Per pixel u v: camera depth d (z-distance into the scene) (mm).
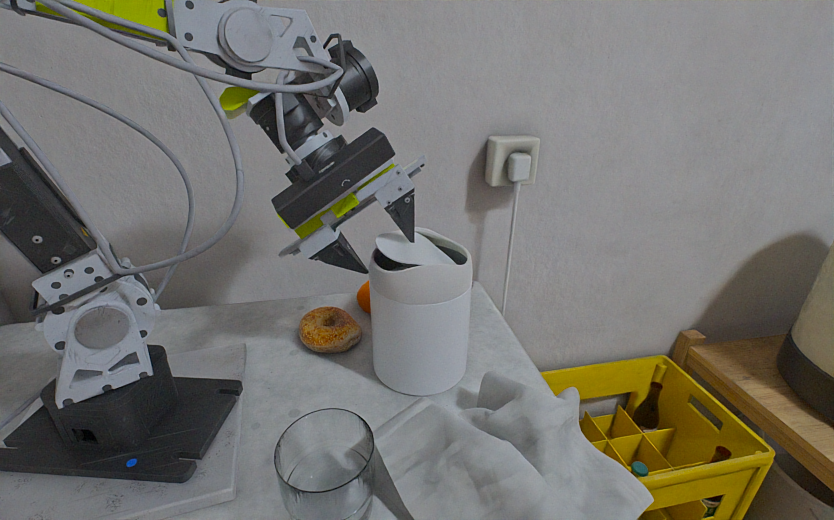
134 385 406
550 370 1030
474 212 812
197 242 741
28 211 319
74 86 612
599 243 895
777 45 778
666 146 826
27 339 619
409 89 696
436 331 475
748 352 1002
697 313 1037
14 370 558
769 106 829
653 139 814
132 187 684
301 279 807
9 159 308
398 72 682
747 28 754
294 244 479
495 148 715
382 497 397
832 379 788
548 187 818
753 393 881
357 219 776
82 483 393
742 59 777
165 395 455
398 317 471
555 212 844
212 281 777
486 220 824
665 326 1036
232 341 614
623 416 1077
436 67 689
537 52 707
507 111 740
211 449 427
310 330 582
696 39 746
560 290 930
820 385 809
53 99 614
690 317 1038
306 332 583
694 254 955
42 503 376
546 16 686
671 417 1041
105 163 662
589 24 703
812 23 772
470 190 791
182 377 508
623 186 847
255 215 739
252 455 439
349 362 571
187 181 425
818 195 946
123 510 370
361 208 477
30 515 366
